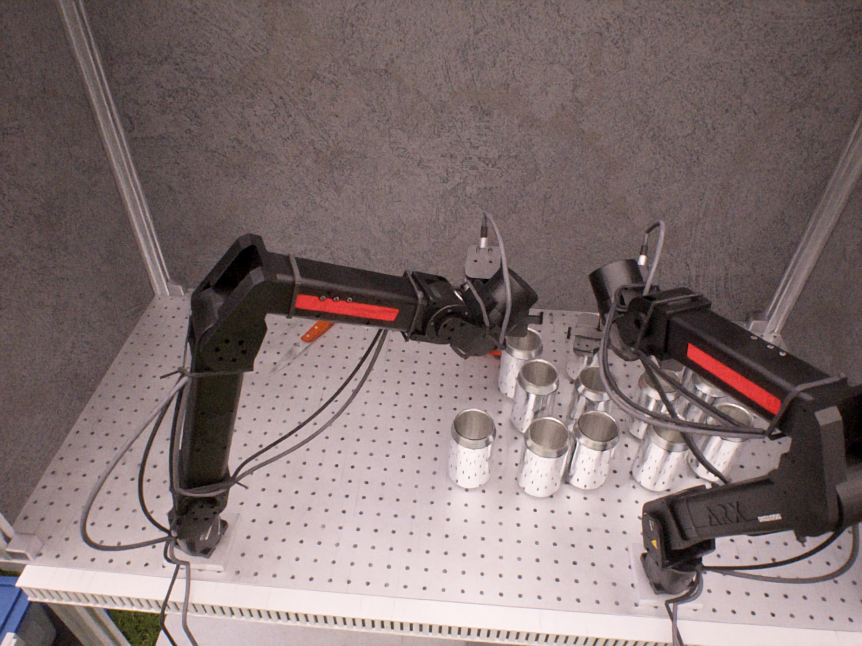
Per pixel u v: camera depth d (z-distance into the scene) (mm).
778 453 1006
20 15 842
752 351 597
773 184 1044
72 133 974
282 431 1025
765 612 817
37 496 928
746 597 831
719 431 585
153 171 1118
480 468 913
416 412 1059
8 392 869
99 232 1065
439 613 814
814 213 1066
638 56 926
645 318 703
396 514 918
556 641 822
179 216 1178
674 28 897
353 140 1050
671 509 757
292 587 834
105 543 875
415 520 910
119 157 1071
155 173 1120
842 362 1010
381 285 702
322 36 942
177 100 1026
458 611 817
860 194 989
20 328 885
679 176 1048
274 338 1187
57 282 962
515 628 801
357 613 813
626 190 1073
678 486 958
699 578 782
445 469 976
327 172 1094
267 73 986
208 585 837
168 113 1042
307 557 865
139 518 905
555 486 926
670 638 794
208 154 1087
